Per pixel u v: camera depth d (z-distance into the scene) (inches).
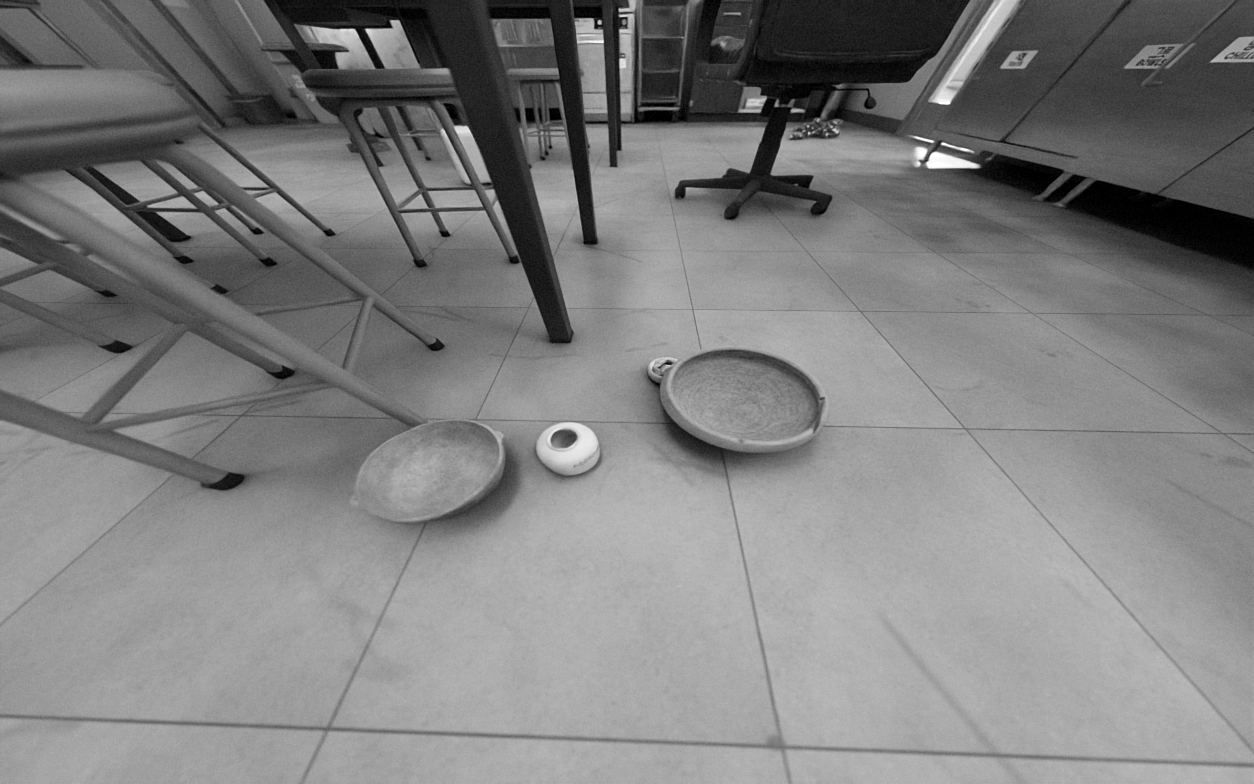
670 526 15.65
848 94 131.99
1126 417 20.38
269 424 20.25
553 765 10.29
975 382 22.69
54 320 22.69
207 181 12.37
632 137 103.64
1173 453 18.48
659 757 10.40
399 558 14.67
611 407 21.15
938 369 23.68
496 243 41.11
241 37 123.17
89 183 29.93
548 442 15.97
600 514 16.08
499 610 13.25
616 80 74.36
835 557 14.63
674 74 129.67
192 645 12.48
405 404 21.41
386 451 15.68
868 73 34.32
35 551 14.95
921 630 12.72
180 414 12.88
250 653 12.30
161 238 34.86
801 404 18.74
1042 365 23.95
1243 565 14.33
